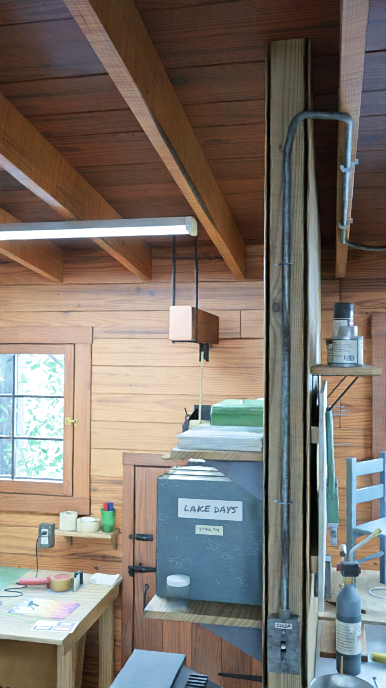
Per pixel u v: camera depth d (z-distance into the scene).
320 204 2.578
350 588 2.012
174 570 1.646
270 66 1.508
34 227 2.327
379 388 3.008
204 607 1.583
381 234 2.942
